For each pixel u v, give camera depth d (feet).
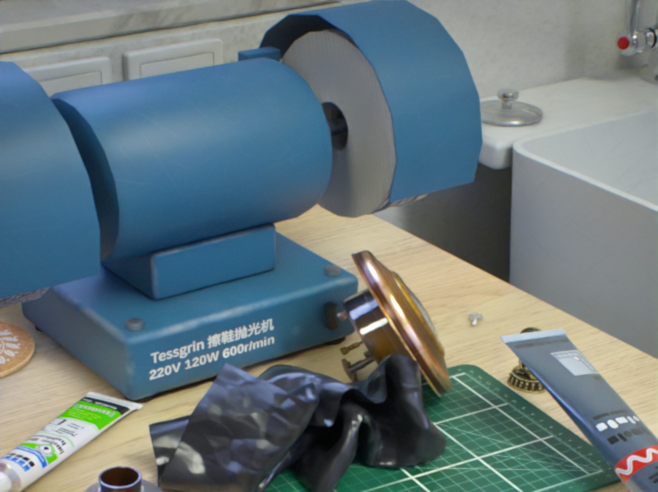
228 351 3.132
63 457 2.844
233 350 3.140
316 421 2.712
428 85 3.085
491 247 4.928
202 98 2.919
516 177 4.047
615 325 3.975
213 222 3.013
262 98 2.981
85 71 3.441
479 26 4.325
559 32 4.545
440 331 3.430
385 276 2.929
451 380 3.200
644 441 2.771
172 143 2.854
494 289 3.641
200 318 3.046
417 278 3.683
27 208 2.610
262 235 3.176
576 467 2.905
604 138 4.274
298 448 2.807
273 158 2.991
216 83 2.965
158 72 3.564
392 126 3.045
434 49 3.113
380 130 3.151
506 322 3.483
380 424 2.917
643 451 2.748
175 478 2.729
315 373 2.767
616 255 3.848
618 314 3.945
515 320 3.494
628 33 4.378
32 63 3.380
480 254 4.914
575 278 4.024
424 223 4.660
